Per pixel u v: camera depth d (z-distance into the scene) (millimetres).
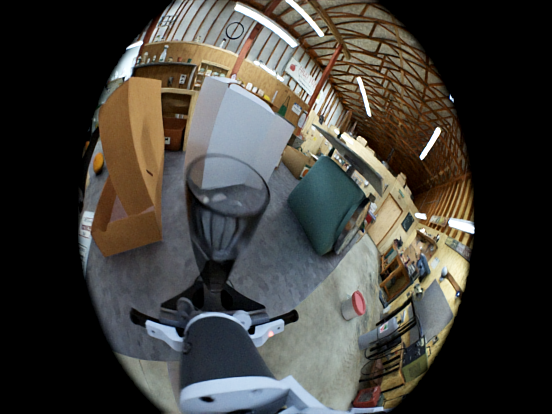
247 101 185
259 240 279
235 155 258
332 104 5023
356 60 1912
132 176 64
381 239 4153
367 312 1349
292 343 768
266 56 2504
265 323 91
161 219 166
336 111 5571
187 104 352
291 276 254
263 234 298
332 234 317
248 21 1247
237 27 1312
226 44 1657
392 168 5897
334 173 324
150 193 102
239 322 67
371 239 4524
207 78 126
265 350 654
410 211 2836
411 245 2289
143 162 81
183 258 158
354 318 1187
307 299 1170
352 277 1831
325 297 1286
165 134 251
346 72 2570
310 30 1601
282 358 642
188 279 143
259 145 293
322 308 1154
